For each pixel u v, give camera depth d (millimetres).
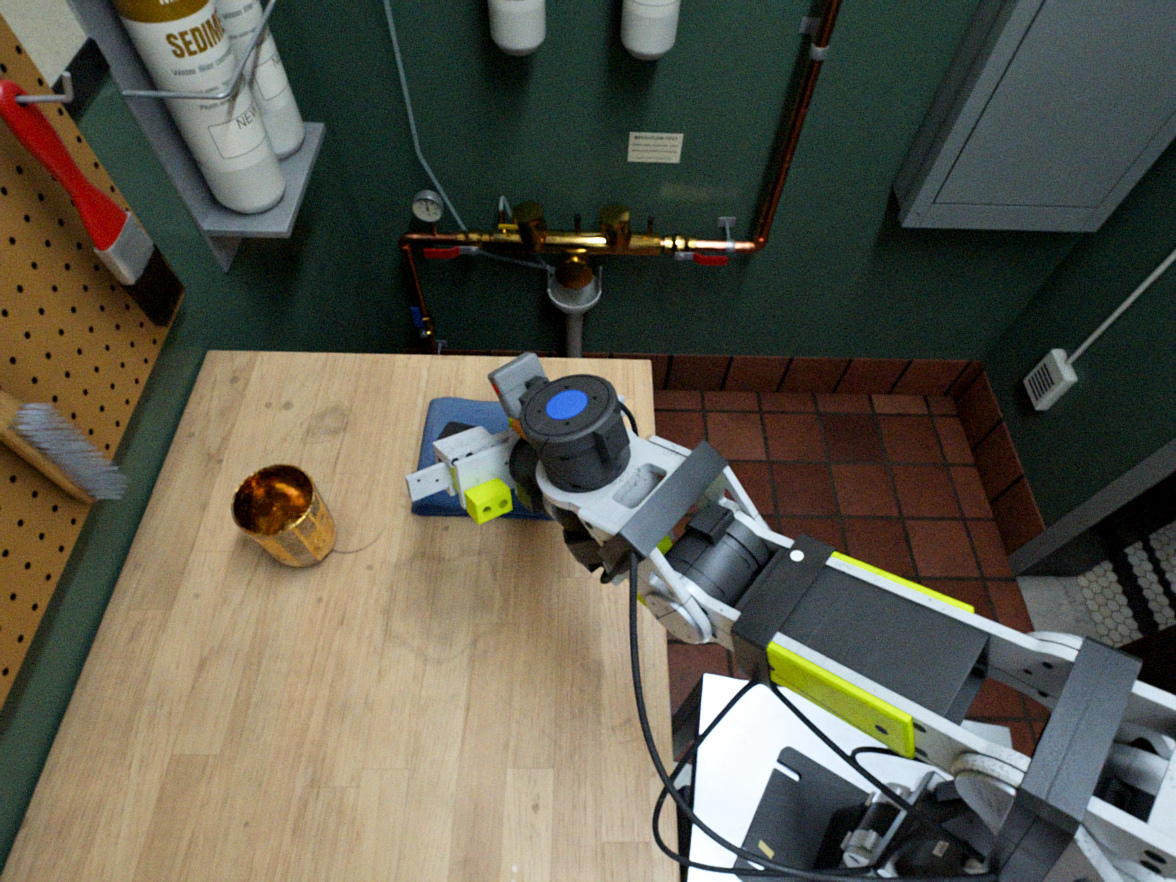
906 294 1633
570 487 425
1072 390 1504
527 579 698
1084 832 270
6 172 519
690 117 1249
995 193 1250
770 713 704
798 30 1120
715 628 400
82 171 598
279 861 562
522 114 1243
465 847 571
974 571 1688
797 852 630
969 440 1883
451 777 599
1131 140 1160
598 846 575
